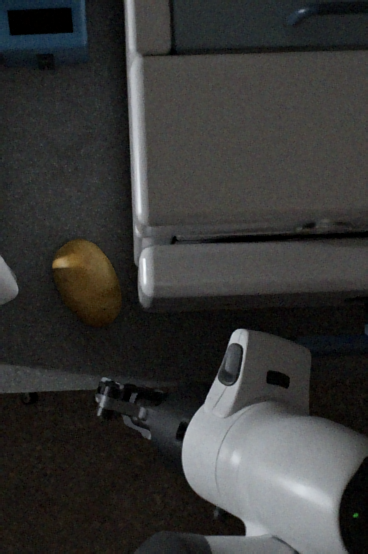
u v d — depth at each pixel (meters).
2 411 2.153
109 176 1.282
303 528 0.831
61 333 1.269
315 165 0.901
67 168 1.281
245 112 0.902
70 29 1.194
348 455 0.827
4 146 1.280
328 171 0.901
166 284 0.980
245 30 0.907
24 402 1.360
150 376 1.270
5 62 1.258
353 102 0.906
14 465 2.147
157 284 0.980
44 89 1.286
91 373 1.268
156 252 0.982
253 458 0.877
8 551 2.137
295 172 0.900
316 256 0.986
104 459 2.154
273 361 0.945
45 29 1.192
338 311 1.282
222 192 0.897
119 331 1.272
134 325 1.273
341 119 0.904
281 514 0.846
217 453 0.907
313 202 0.899
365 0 0.912
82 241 1.240
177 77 0.902
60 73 1.288
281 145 0.901
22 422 2.153
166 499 2.153
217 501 0.925
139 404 1.007
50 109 1.285
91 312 1.228
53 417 2.155
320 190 0.900
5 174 1.278
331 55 0.909
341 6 0.879
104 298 1.229
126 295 1.275
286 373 0.950
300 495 0.830
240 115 0.902
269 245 0.987
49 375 1.266
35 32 1.193
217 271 0.982
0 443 2.149
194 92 0.902
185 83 0.902
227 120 0.901
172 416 0.976
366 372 1.279
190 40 0.905
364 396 2.179
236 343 0.946
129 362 1.270
